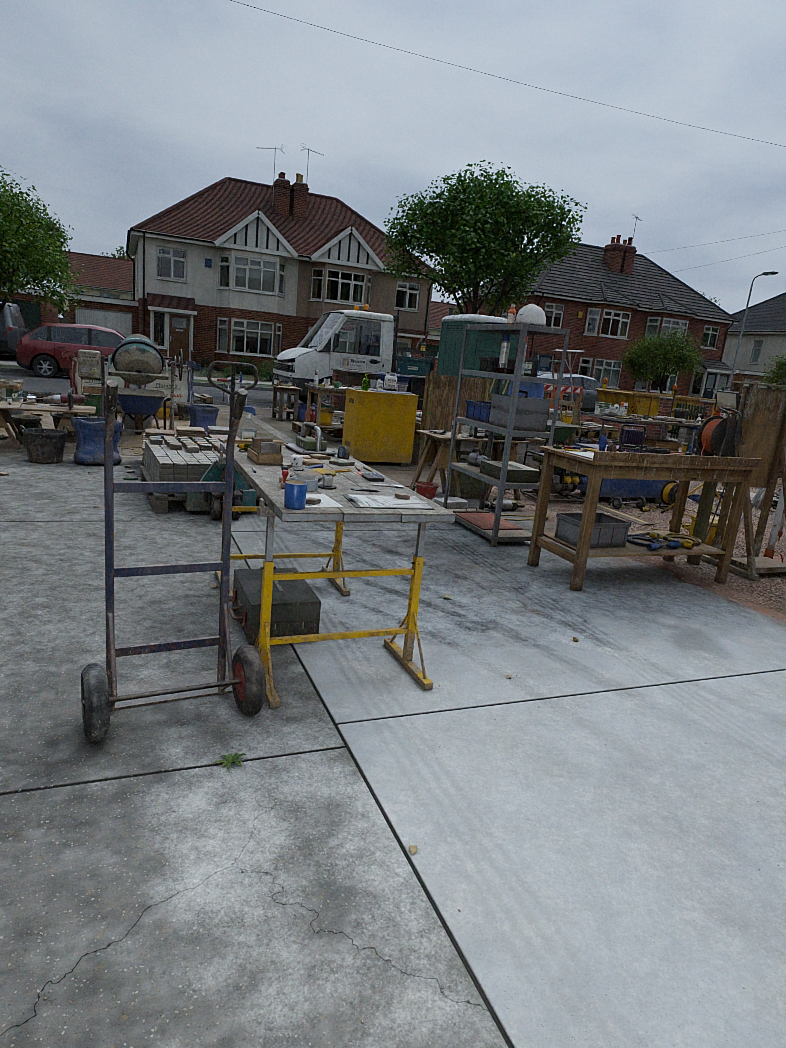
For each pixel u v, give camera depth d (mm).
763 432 5108
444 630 3446
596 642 3485
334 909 1660
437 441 6824
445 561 4639
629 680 3083
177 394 11196
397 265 23718
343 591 3793
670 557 5193
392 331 15205
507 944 1609
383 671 2933
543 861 1892
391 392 8231
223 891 1682
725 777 2389
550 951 1602
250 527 5010
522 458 9188
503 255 22224
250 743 2311
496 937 1626
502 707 2724
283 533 4939
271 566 2618
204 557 4222
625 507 7242
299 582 3352
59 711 2391
